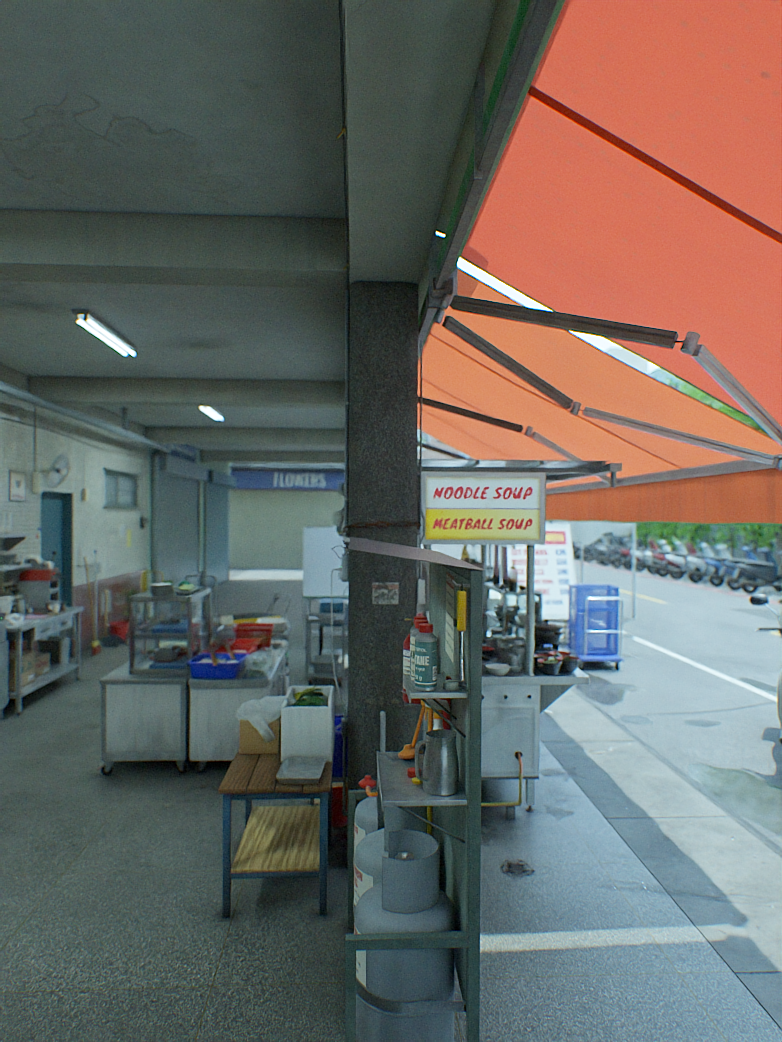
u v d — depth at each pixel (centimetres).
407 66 194.4
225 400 812.8
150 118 281.0
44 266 370.1
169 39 234.3
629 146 195.5
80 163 317.2
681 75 164.3
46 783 490.2
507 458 723.5
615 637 889.1
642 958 299.1
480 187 214.9
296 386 816.9
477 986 210.2
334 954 300.6
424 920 217.6
